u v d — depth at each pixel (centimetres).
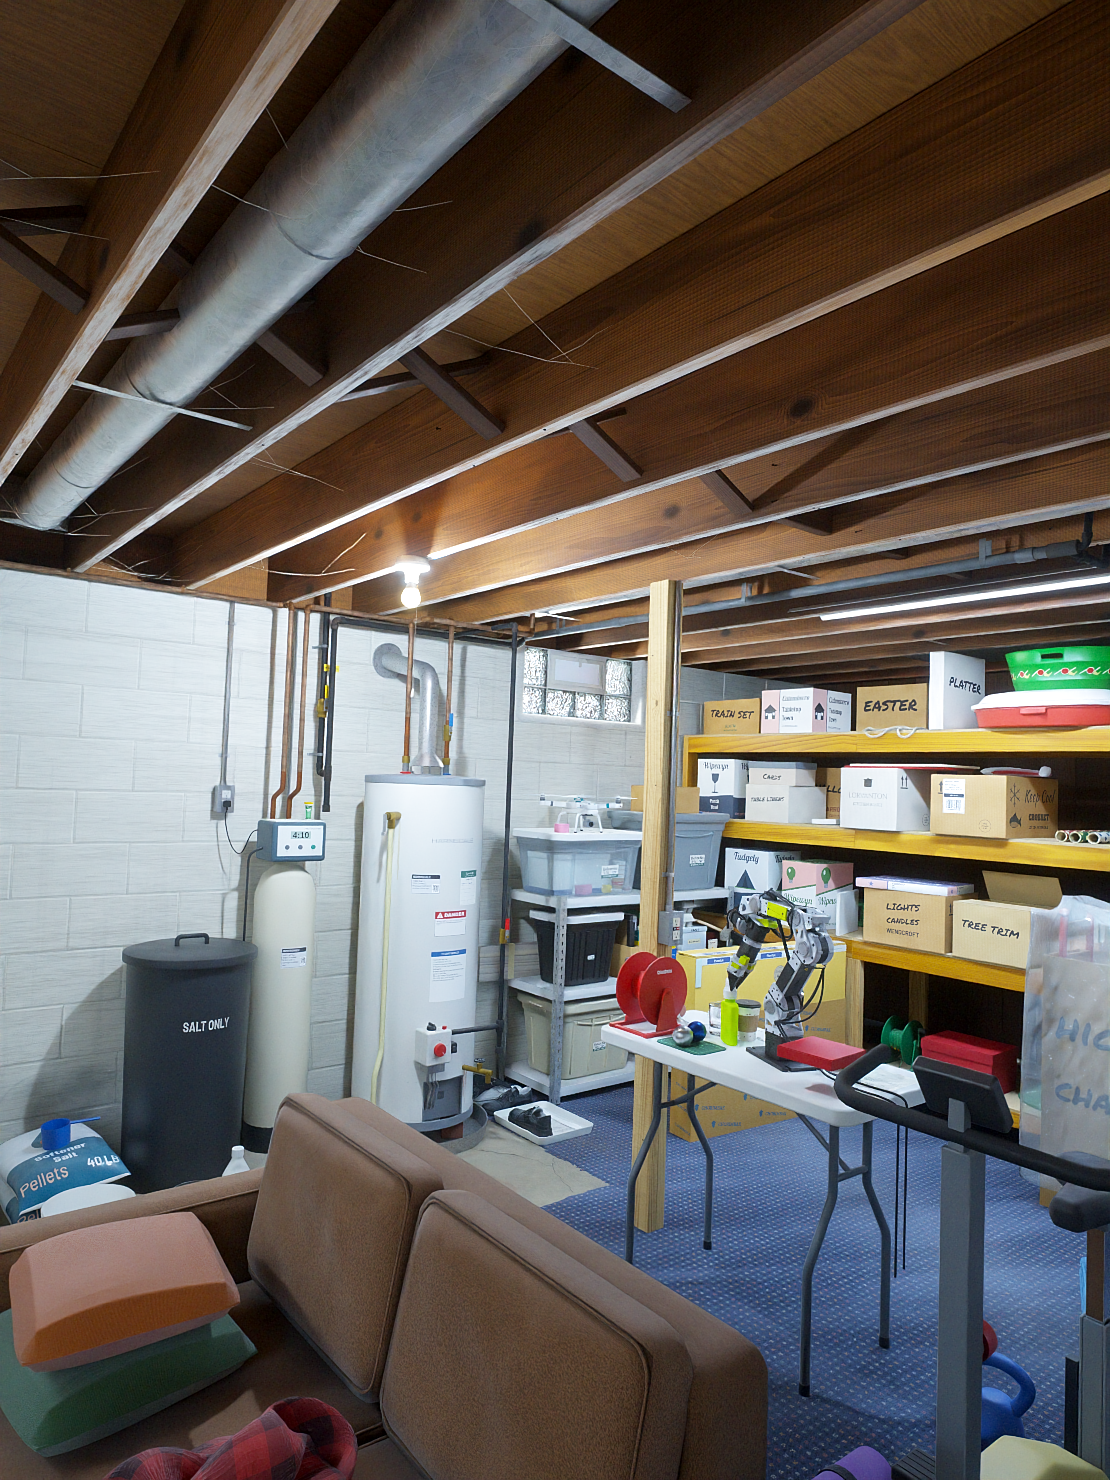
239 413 212.4
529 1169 363.2
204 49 108.1
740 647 514.9
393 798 380.0
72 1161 301.3
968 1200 130.6
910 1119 137.7
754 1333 258.6
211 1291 157.7
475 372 210.0
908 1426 222.8
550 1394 123.3
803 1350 233.2
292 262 139.2
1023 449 194.3
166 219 122.7
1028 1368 247.3
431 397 225.8
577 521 308.9
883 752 469.4
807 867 477.8
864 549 292.0
